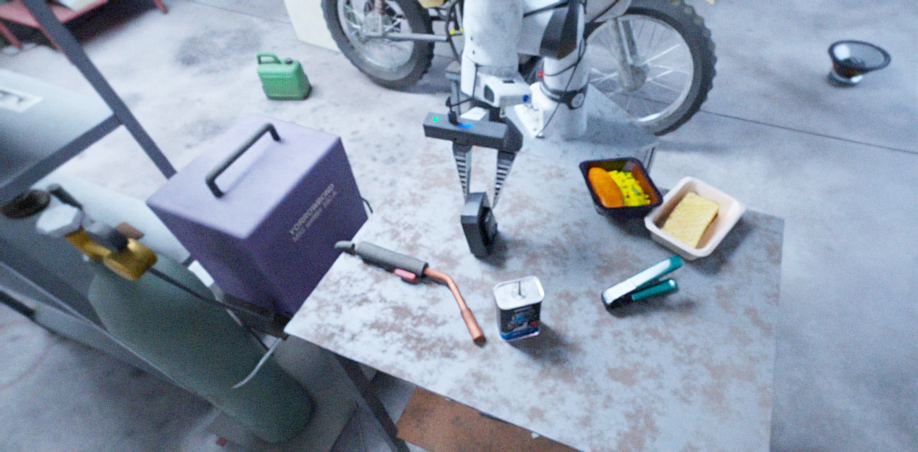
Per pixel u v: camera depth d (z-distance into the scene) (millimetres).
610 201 912
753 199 2156
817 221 2068
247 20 3254
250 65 2914
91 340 1670
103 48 3045
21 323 1835
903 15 3098
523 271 879
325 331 811
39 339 1792
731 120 2503
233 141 1107
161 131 2536
